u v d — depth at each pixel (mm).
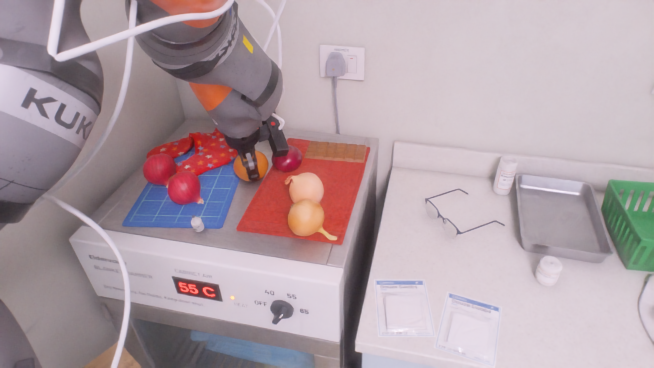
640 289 928
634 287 933
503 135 1181
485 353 806
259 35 1168
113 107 1062
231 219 971
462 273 969
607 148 1138
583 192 1166
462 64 1094
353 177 1081
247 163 941
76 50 349
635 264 957
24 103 329
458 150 1215
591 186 1143
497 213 1125
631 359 804
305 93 1239
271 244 908
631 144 1118
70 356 1022
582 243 1035
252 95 717
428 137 1234
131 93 1120
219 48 591
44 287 924
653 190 1058
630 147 1123
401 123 1227
